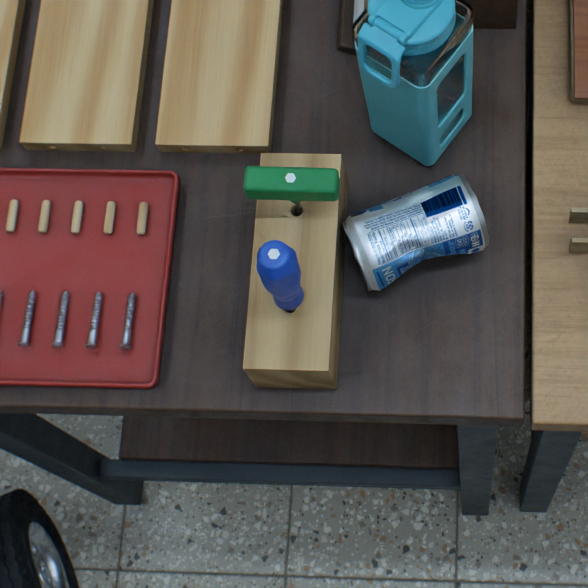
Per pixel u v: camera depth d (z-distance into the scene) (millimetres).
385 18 957
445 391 1082
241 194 1153
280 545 1882
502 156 1156
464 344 1096
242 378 1093
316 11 1216
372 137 1168
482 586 1849
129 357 1100
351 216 1080
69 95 1175
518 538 1871
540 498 1736
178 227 1144
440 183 1087
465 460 1409
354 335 1103
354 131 1171
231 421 1687
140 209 1140
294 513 1897
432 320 1105
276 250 925
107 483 1732
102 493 1791
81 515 1909
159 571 1877
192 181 1160
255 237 1064
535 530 1874
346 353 1097
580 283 1111
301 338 1031
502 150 1158
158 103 1189
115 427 1953
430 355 1094
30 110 1172
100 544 1892
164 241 1136
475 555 1865
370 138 1168
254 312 1041
